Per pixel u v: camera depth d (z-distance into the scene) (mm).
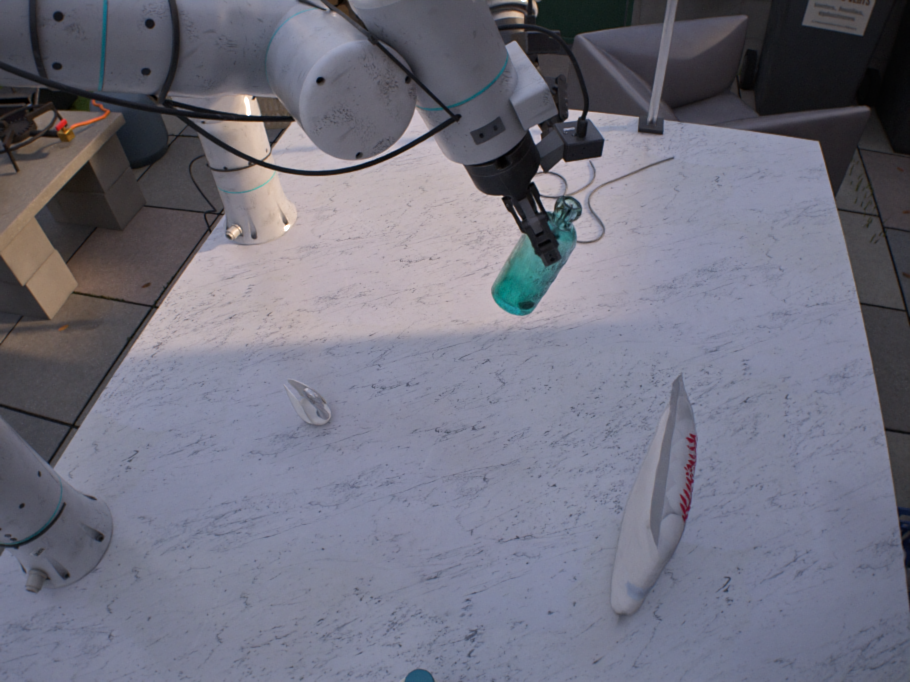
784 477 916
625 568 741
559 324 1134
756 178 1377
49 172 2243
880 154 2781
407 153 1497
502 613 821
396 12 477
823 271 1183
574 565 856
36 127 2327
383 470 968
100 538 905
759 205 1317
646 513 656
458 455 977
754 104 3079
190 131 3185
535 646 790
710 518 885
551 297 1176
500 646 793
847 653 746
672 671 757
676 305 1147
